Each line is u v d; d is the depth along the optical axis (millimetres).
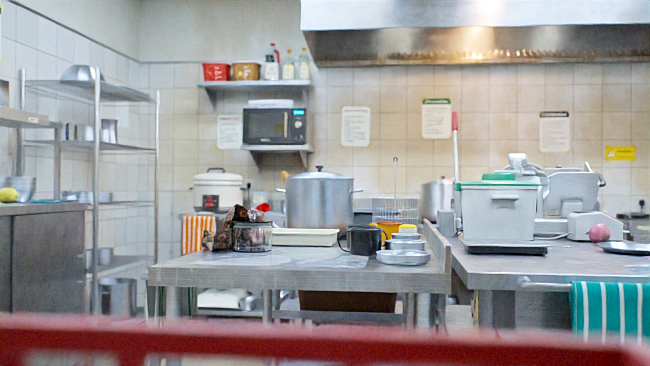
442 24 3932
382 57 4696
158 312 1610
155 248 4126
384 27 3972
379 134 4716
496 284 1429
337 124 4752
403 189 4692
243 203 4803
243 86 4599
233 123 4840
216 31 4871
